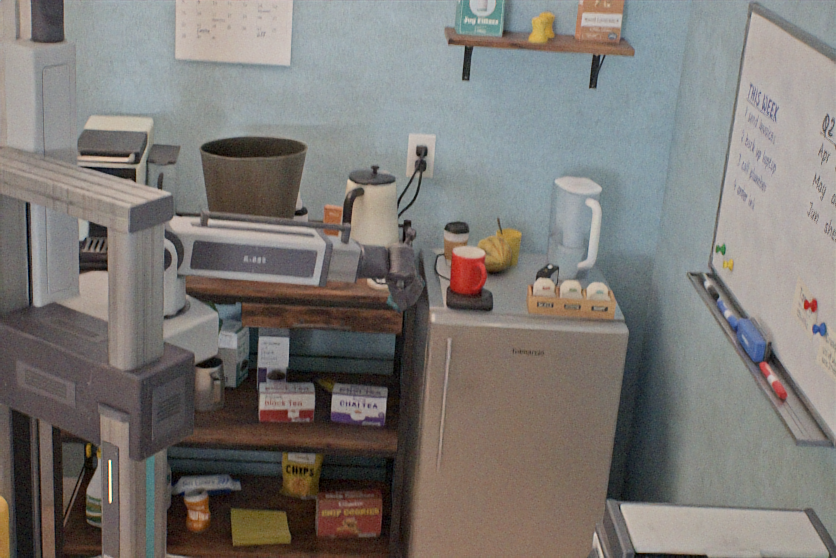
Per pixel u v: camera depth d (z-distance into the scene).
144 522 2.517
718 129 3.130
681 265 3.393
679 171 3.460
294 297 3.189
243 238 2.675
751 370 2.557
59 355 2.473
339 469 3.863
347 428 3.402
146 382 2.389
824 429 2.331
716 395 3.037
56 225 2.617
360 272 2.798
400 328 3.223
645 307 3.721
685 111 3.432
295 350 3.729
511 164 3.564
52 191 2.371
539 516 3.337
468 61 3.407
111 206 2.299
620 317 3.230
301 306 3.200
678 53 3.476
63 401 2.499
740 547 2.021
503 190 3.588
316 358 3.740
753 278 2.773
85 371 2.445
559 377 3.206
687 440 3.255
